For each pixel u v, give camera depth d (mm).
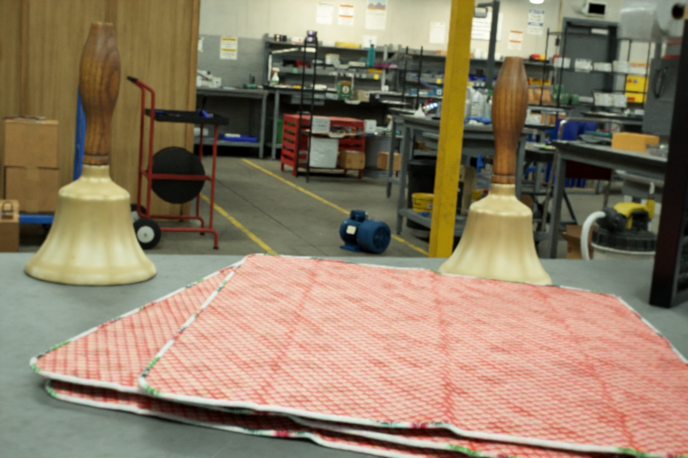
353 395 400
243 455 364
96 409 399
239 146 13043
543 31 14125
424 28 13559
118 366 426
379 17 13331
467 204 7337
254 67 12923
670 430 392
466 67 3226
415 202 7358
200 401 375
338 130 10482
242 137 12413
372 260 755
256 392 389
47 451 354
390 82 13542
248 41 12840
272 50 12958
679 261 663
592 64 14637
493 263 683
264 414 384
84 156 626
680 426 398
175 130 7211
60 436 369
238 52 12824
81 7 6863
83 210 614
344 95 10455
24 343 480
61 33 6852
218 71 12787
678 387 456
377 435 373
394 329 507
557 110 11077
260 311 516
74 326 515
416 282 624
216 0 12622
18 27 6759
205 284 594
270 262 641
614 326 560
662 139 11904
